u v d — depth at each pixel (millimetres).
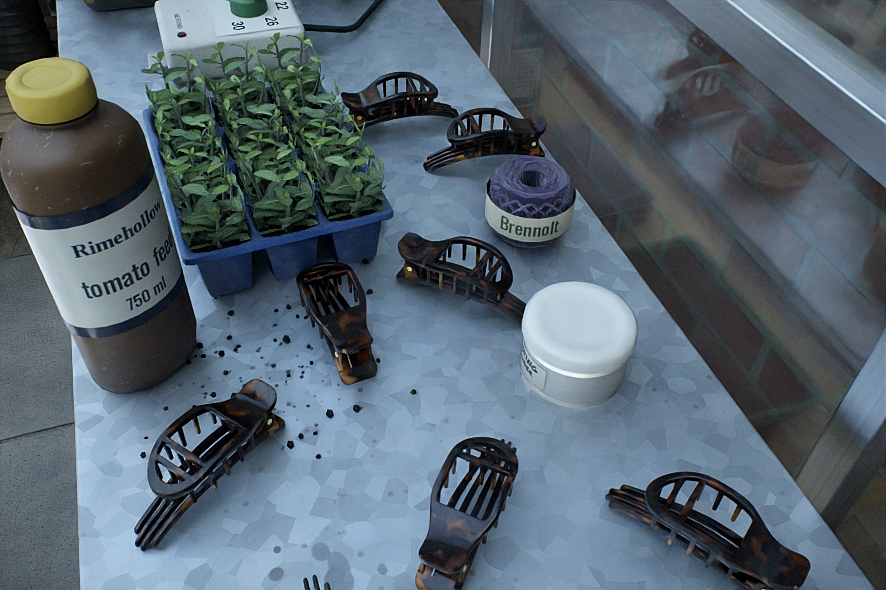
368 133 778
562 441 534
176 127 664
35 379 1537
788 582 435
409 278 623
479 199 711
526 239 648
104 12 931
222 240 590
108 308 490
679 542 467
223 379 562
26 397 1507
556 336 534
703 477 468
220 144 669
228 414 496
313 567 468
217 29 819
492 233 680
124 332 508
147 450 520
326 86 835
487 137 710
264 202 586
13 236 1819
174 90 652
